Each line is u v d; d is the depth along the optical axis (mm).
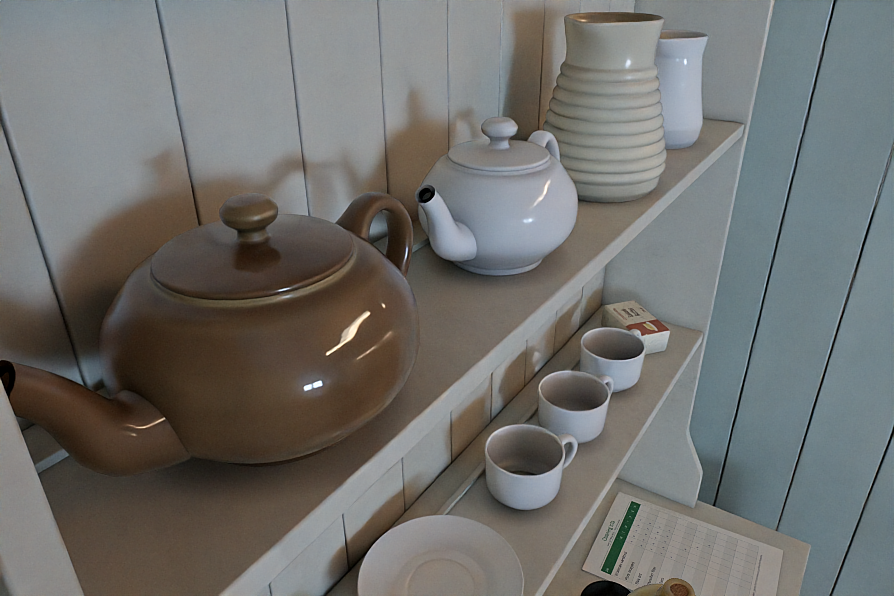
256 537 309
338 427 317
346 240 354
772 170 1173
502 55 710
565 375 919
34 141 346
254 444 303
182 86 408
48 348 380
